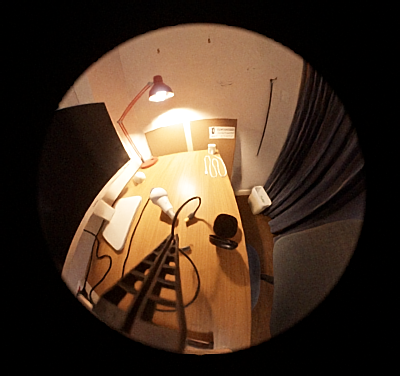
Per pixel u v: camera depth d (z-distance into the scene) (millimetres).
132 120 349
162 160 494
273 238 628
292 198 471
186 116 432
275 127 403
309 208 272
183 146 594
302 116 206
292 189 438
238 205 1003
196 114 423
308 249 70
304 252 77
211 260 136
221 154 634
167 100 330
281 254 148
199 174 339
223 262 130
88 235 121
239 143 573
